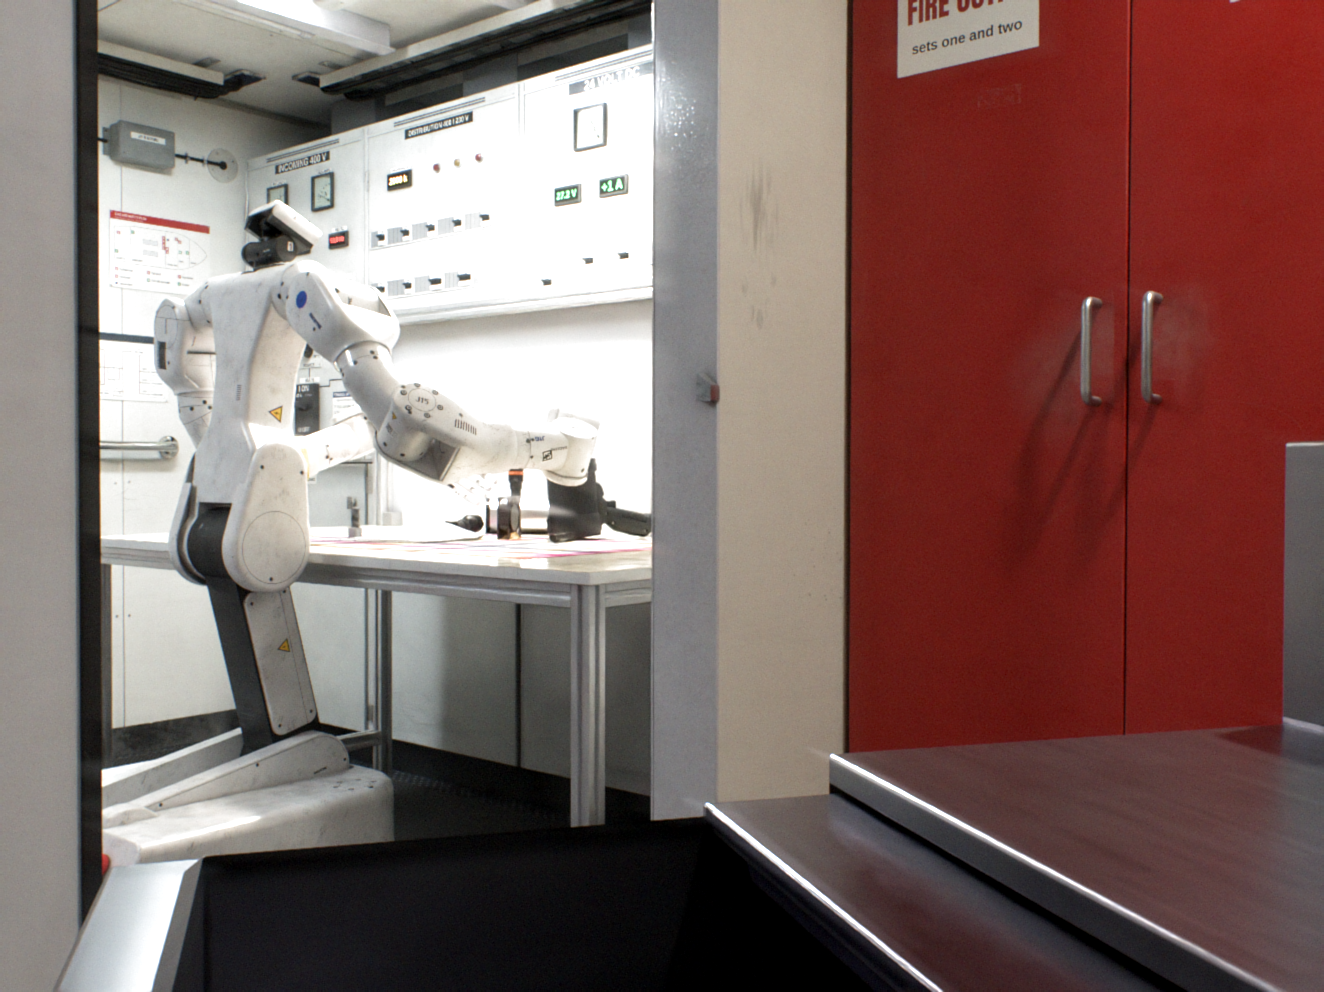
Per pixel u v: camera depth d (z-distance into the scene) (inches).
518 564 77.70
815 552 68.92
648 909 21.43
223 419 86.54
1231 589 57.58
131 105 159.09
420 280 145.67
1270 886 15.77
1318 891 15.59
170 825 75.49
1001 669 64.92
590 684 72.50
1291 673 26.13
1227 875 16.20
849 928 16.27
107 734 109.60
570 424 83.90
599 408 115.63
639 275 123.87
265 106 171.71
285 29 134.97
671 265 63.58
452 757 144.69
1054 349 62.87
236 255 170.73
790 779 67.33
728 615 62.83
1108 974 14.54
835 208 70.00
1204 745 23.94
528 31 134.94
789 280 66.60
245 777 83.68
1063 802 19.77
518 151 134.63
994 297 64.91
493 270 137.61
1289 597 26.17
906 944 15.45
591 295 114.44
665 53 63.66
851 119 71.18
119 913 17.73
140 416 160.57
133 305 159.65
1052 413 62.98
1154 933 14.39
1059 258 62.64
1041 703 63.54
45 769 33.19
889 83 68.73
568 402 118.08
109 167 157.03
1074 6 61.99
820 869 18.36
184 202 164.80
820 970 22.37
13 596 32.29
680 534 63.42
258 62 153.22
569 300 115.69
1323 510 25.30
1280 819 18.83
